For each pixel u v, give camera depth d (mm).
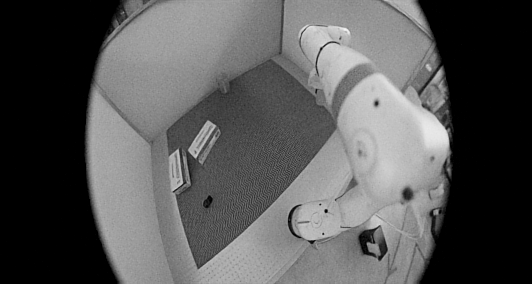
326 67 209
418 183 69
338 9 580
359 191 315
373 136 104
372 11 409
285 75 1135
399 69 424
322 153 777
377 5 365
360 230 1203
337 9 585
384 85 105
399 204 1255
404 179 73
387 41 420
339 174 708
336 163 741
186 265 472
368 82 120
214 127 776
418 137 66
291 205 641
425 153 62
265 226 595
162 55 562
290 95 1007
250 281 470
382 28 410
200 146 715
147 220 467
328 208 404
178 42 599
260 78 1113
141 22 346
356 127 130
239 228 587
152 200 588
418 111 77
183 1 463
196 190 666
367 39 526
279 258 523
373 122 106
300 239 561
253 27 926
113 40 254
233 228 586
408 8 1751
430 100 2098
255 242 559
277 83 1077
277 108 941
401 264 852
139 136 668
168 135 848
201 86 944
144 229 413
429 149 61
